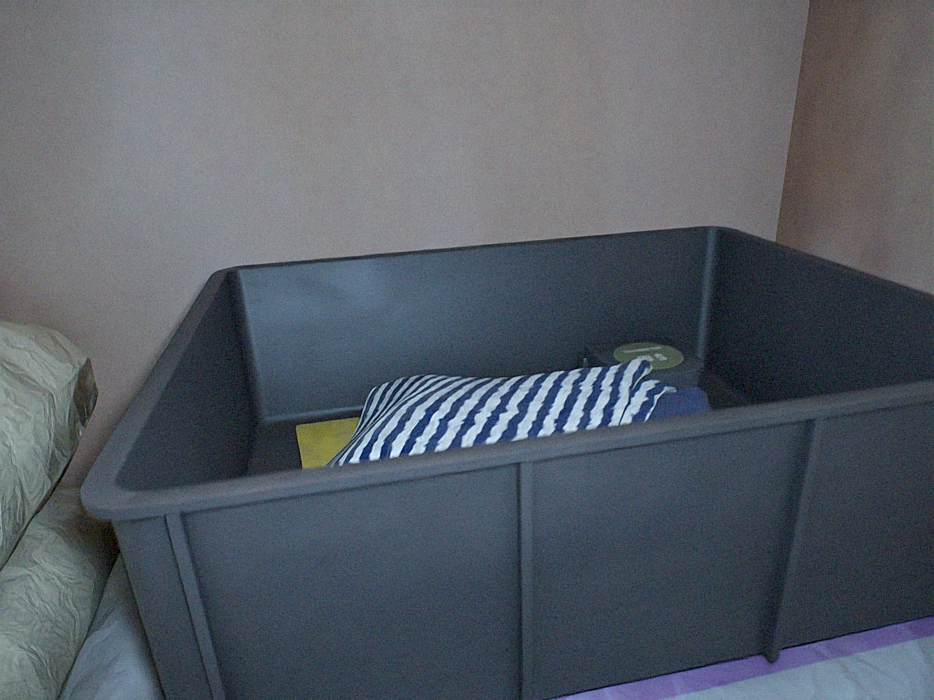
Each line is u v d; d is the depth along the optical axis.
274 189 0.535
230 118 0.509
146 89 0.490
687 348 0.559
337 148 0.534
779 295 0.457
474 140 0.554
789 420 0.235
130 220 0.521
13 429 0.361
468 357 0.519
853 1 0.524
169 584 0.213
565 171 0.581
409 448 0.354
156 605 0.215
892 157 0.505
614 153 0.584
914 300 0.349
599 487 0.235
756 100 0.594
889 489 0.267
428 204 0.566
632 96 0.569
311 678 0.240
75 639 0.407
